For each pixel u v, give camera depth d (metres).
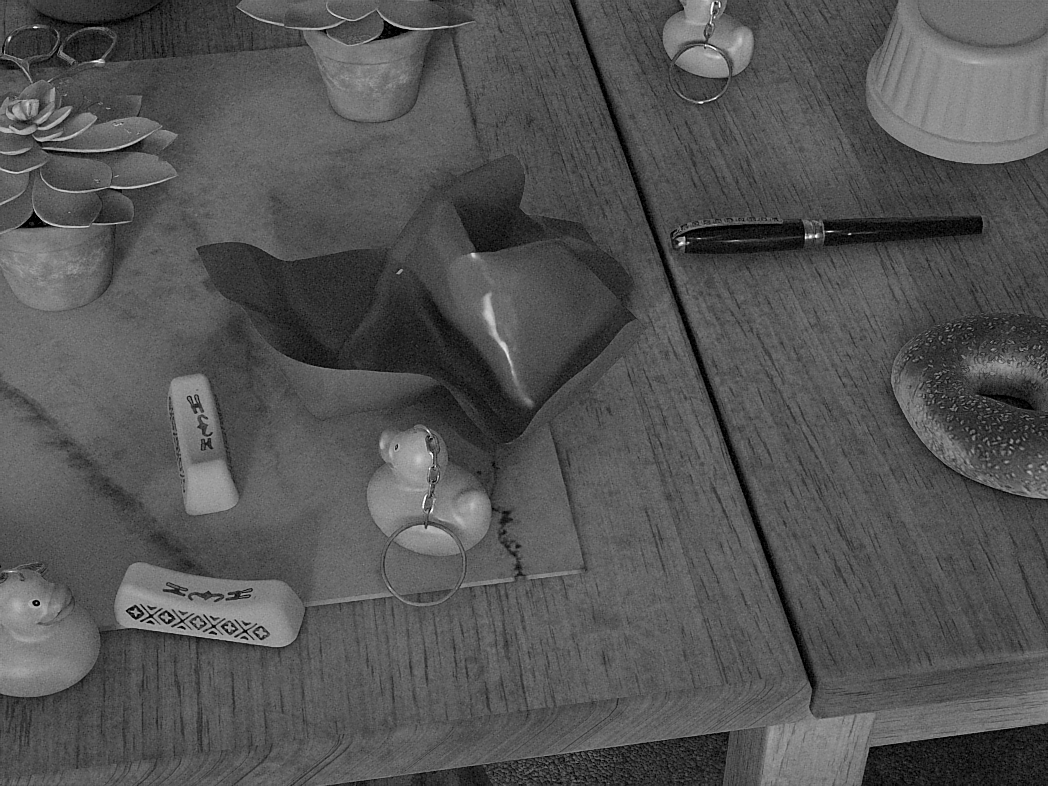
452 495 0.637
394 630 0.624
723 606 0.631
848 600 0.633
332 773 0.598
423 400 0.674
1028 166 0.824
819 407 0.706
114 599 0.630
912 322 0.744
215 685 0.606
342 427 0.694
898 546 0.652
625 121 0.850
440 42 0.897
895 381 0.702
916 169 0.822
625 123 0.849
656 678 0.608
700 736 1.497
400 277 0.728
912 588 0.638
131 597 0.614
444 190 0.716
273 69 0.878
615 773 1.470
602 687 0.605
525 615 0.628
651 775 1.468
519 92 0.868
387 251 0.764
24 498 0.666
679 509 0.666
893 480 0.677
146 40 0.902
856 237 0.774
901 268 0.770
